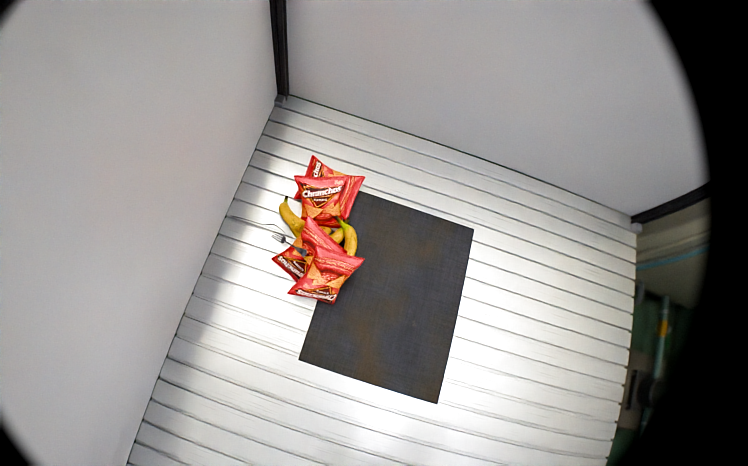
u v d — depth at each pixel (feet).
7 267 0.964
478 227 3.244
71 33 0.936
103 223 1.421
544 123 2.723
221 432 2.556
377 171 3.352
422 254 3.114
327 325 2.864
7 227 0.929
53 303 1.231
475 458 2.615
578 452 2.650
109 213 1.442
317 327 2.854
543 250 3.222
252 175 3.238
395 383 2.759
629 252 3.290
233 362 2.728
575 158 2.961
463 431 2.712
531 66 2.272
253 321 2.838
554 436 2.693
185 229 2.322
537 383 2.869
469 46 2.316
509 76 2.426
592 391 2.830
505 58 2.296
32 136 0.929
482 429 2.689
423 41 2.415
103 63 1.118
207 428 2.556
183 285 2.615
